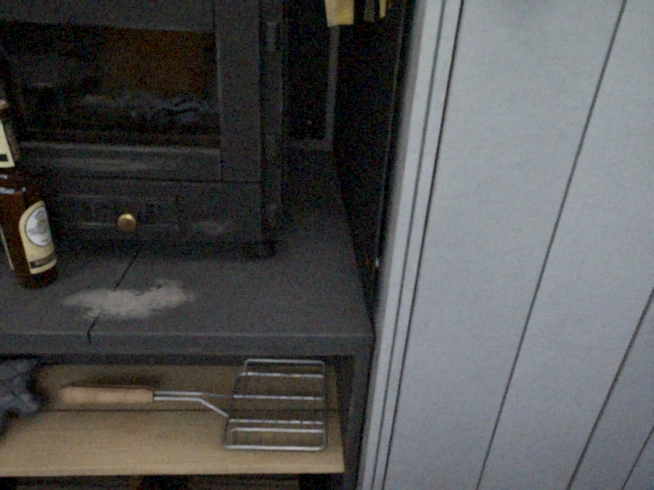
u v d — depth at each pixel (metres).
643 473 0.676
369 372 0.621
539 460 0.654
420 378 0.574
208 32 0.542
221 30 0.540
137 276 0.652
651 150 0.455
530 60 0.412
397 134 0.484
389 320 0.531
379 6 0.533
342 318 0.592
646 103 0.434
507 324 0.543
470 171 0.456
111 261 0.683
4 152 0.534
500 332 0.548
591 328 0.552
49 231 0.602
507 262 0.505
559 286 0.522
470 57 0.408
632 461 0.663
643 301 0.537
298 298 0.625
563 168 0.459
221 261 0.699
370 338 0.566
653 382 0.595
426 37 0.398
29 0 0.518
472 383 0.582
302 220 0.839
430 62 0.407
